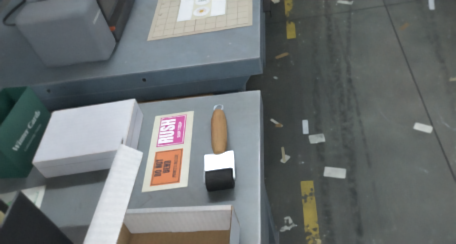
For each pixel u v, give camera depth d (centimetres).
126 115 71.7
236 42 88.0
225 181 59.9
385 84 195.9
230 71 86.1
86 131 70.8
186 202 61.8
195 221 55.9
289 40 234.7
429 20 221.9
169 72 87.1
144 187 65.3
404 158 165.7
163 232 58.8
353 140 176.7
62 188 68.8
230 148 67.5
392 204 153.1
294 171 171.4
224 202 60.5
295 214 157.6
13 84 93.2
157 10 104.0
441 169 159.3
